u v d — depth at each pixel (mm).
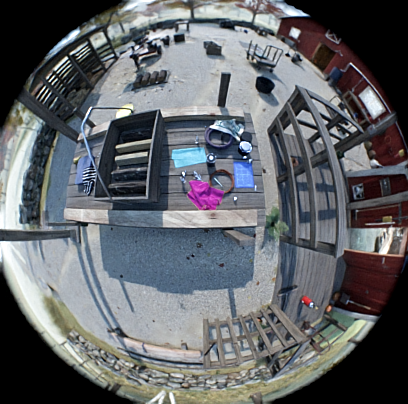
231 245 1664
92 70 2107
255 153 1171
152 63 2242
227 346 1389
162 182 1135
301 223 1689
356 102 1414
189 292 1575
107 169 1001
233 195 1120
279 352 703
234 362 573
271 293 1553
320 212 1710
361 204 1232
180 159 1158
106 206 1108
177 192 1124
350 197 1728
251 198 1117
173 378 920
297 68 2399
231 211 1023
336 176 698
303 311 1451
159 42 2627
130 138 1089
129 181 1076
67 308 1344
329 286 1497
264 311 1358
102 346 1199
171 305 1540
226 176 1141
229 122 1162
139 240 1669
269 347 648
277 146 1848
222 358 652
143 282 1587
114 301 1514
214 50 2093
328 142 738
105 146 926
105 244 1651
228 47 2423
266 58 1866
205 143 1182
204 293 1574
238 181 1133
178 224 1010
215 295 1568
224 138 1190
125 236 1673
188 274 1613
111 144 1012
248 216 1017
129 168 1063
